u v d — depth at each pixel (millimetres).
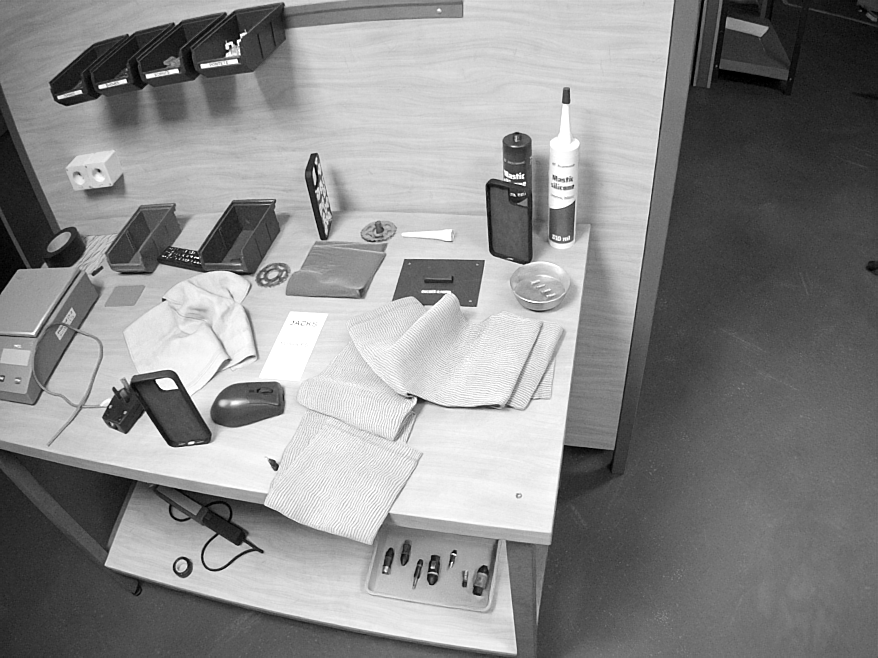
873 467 2022
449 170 1230
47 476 1933
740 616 1738
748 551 1854
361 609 1511
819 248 2669
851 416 2143
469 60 1035
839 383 2227
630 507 1938
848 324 2402
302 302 1143
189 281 1098
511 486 932
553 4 937
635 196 1233
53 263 1201
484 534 919
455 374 1030
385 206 1313
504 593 1548
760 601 1763
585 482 1986
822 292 2502
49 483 1916
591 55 1007
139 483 1688
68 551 1769
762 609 1748
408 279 1171
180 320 1084
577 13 946
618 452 1913
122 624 1647
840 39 4360
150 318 1106
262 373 1045
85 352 1078
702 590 1785
